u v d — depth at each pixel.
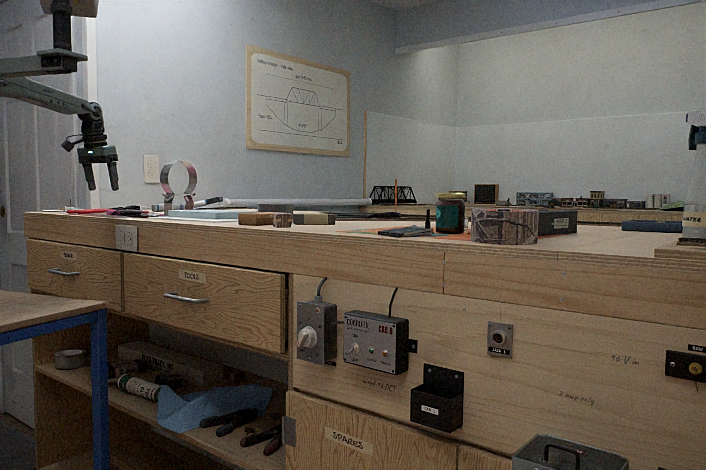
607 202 3.658
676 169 3.473
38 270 1.948
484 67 4.244
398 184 3.847
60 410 2.135
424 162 4.084
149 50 2.387
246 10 2.770
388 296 1.049
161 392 1.677
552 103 3.943
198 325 1.393
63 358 2.010
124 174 2.331
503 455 0.941
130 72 2.327
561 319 0.852
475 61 4.287
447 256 0.968
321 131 3.223
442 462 0.976
